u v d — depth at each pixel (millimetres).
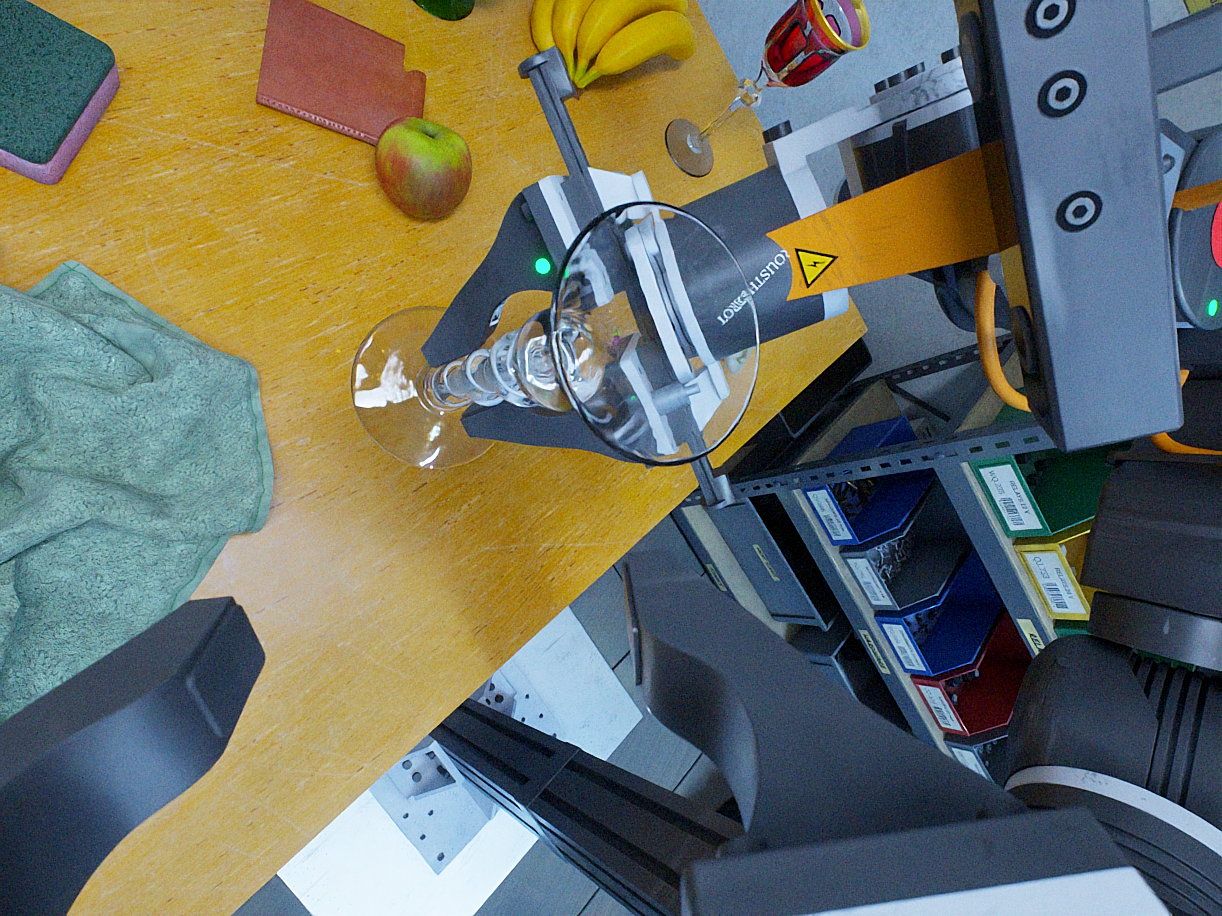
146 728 98
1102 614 305
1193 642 273
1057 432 157
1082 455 1058
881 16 1112
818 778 77
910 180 168
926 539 1399
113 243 404
